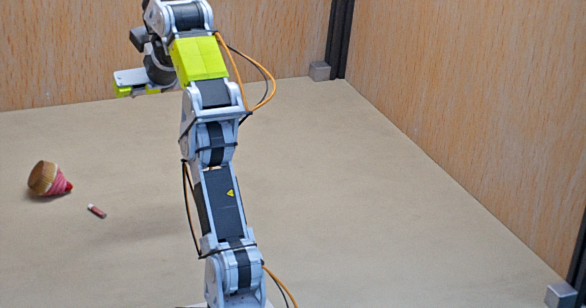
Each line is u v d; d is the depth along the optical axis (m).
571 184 1.958
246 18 2.509
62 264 1.906
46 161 2.071
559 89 1.953
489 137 2.161
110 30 2.376
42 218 2.022
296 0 2.544
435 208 2.183
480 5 2.130
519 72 2.049
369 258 2.010
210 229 1.697
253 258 1.681
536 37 1.991
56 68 2.364
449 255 2.044
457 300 1.924
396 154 2.360
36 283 1.853
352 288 1.925
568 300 1.915
